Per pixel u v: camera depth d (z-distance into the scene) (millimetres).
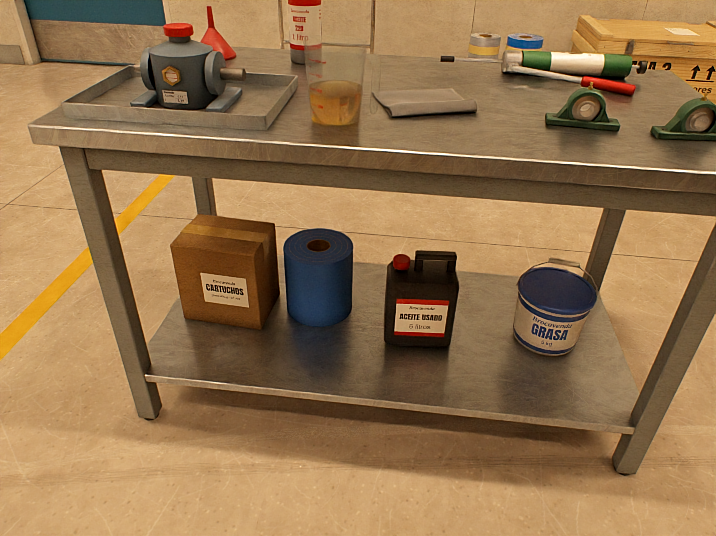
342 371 1473
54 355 1751
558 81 1379
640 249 2373
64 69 4456
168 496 1356
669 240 2442
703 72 3311
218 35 1461
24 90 3979
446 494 1379
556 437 1534
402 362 1507
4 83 4106
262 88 1255
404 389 1425
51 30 4471
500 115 1153
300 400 1622
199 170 1091
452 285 1433
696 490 1406
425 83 1335
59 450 1458
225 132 1033
